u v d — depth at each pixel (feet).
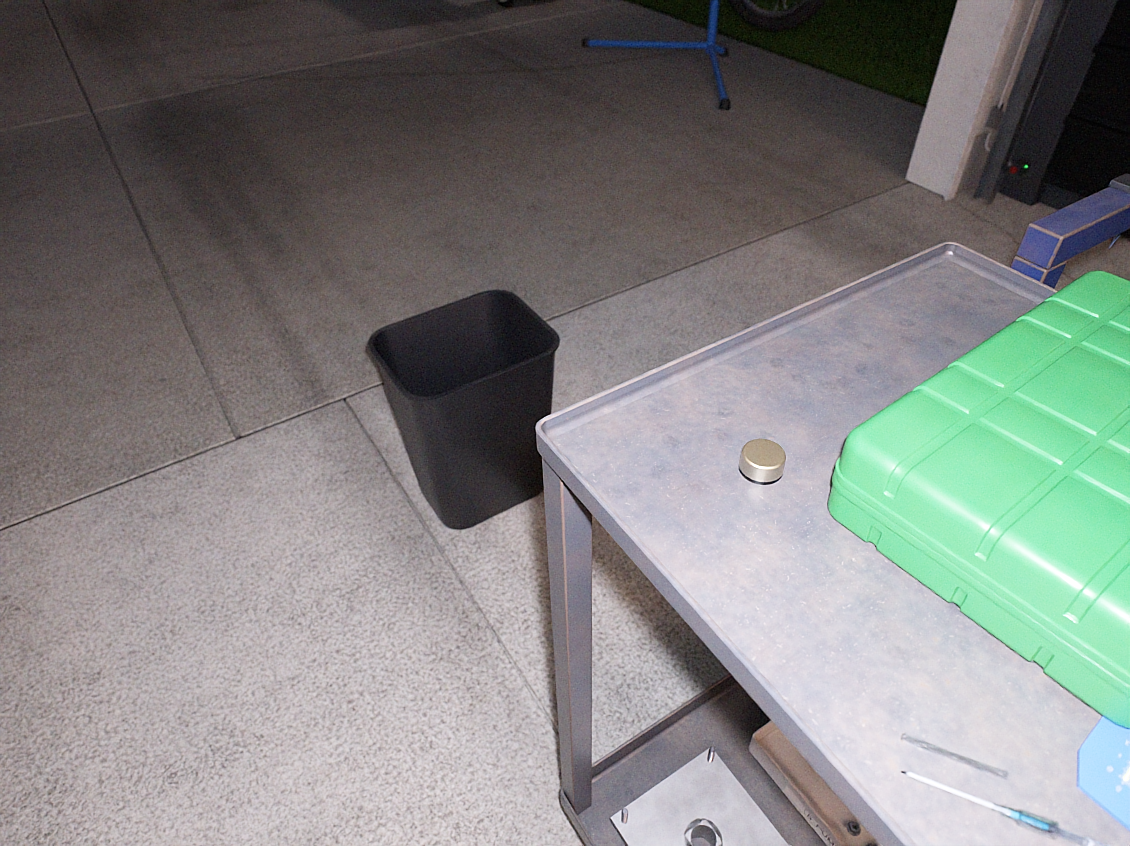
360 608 4.515
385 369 4.204
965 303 2.144
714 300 6.838
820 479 1.659
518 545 4.835
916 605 1.417
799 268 7.204
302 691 4.130
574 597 2.108
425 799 3.694
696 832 3.056
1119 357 1.578
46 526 5.050
